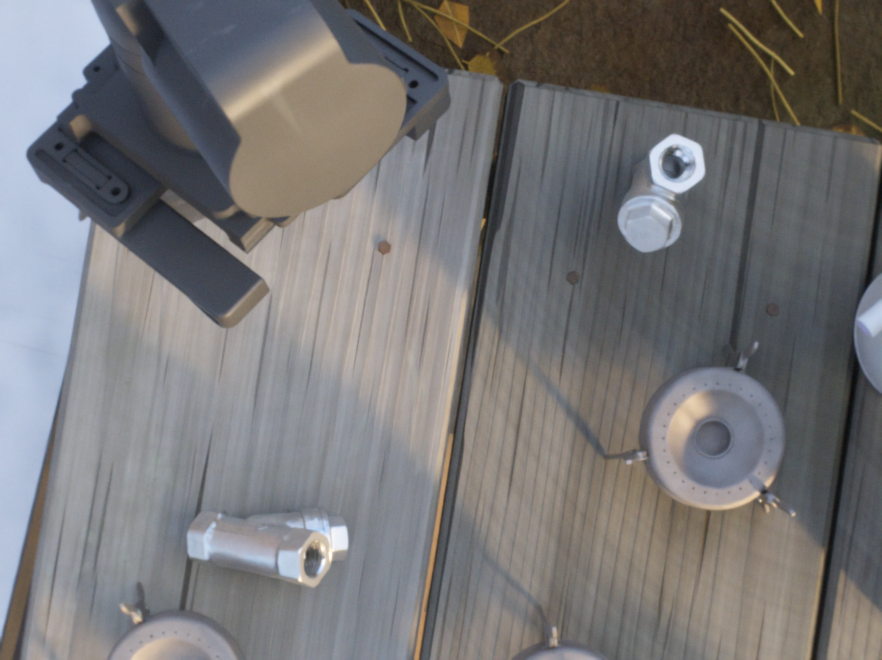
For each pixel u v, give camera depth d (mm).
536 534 868
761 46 1707
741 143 881
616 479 871
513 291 874
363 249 874
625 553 869
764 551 870
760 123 883
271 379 869
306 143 490
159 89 504
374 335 872
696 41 1714
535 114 879
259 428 868
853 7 1720
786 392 875
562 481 870
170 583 863
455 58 1691
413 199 876
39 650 860
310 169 501
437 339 872
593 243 877
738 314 876
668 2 1716
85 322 869
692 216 878
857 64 1717
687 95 1711
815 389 875
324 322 871
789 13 1718
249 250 592
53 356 947
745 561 870
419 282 874
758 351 875
